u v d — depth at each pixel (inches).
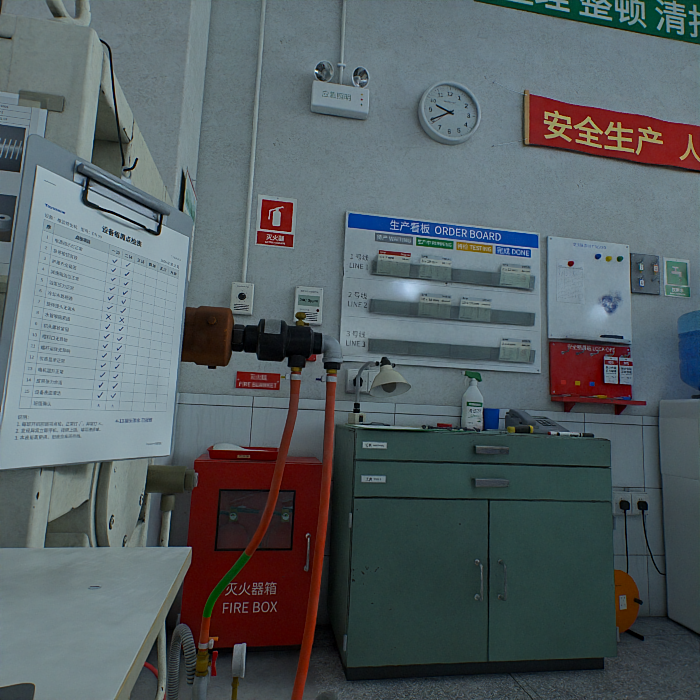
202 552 65.82
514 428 74.13
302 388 80.87
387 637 60.79
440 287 86.74
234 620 65.52
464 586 63.27
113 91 23.42
